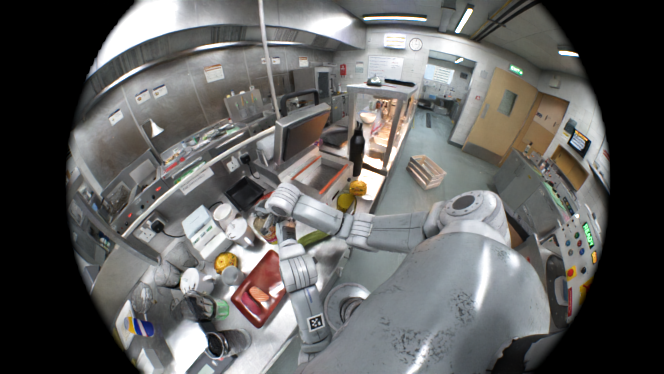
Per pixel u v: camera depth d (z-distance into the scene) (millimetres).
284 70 2217
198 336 155
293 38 1823
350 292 850
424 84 5470
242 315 270
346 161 646
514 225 819
